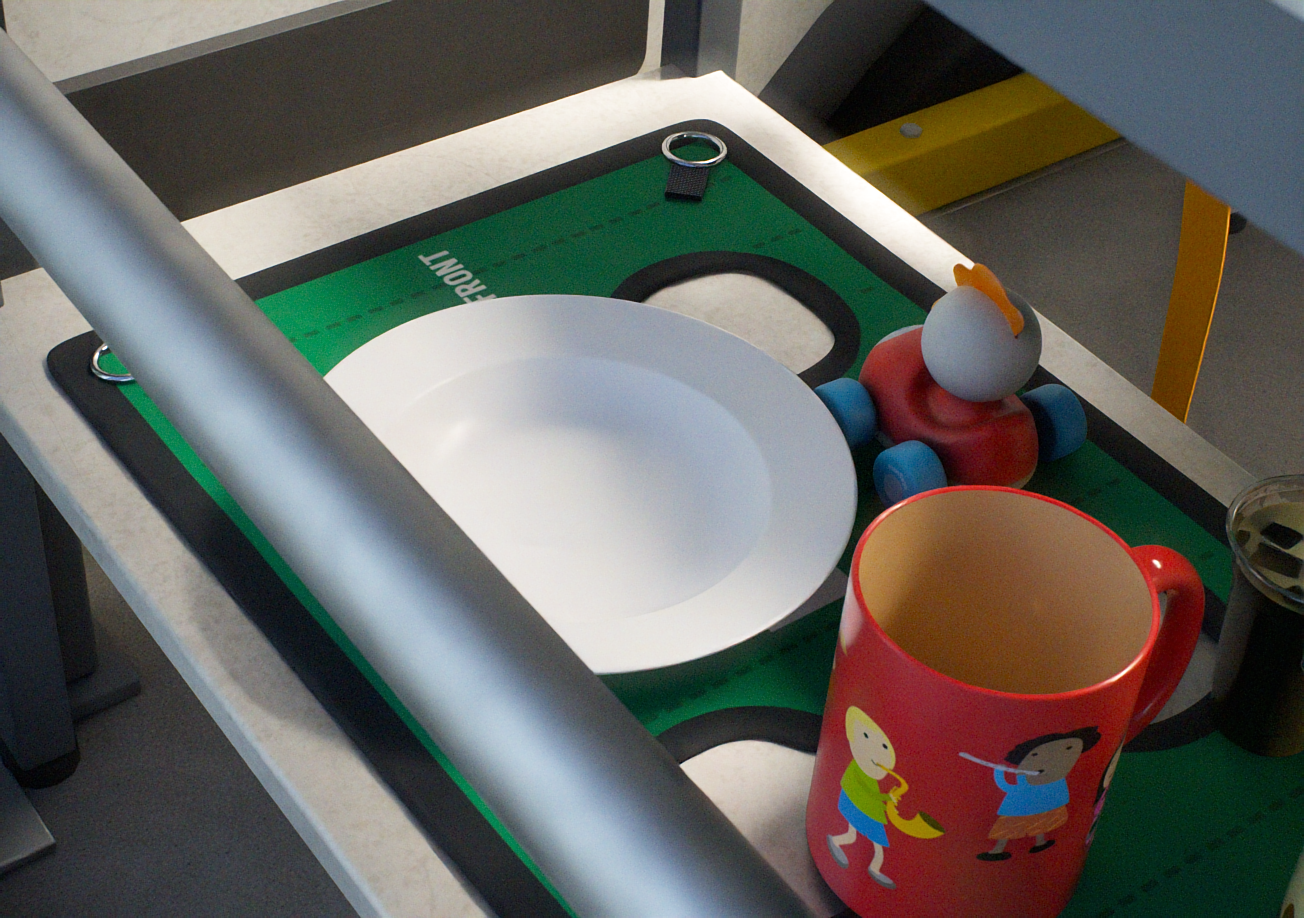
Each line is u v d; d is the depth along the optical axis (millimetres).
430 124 1384
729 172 1083
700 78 1151
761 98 1566
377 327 977
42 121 589
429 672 459
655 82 1146
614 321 939
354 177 1067
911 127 1568
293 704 813
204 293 538
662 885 415
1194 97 319
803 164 1097
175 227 563
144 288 541
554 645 460
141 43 1243
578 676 453
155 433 916
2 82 602
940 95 1687
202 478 897
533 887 754
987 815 696
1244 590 773
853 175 1092
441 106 1381
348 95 1333
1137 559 711
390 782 785
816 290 1015
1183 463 943
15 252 1020
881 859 725
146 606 850
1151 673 772
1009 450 889
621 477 900
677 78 1150
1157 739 821
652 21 1465
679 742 806
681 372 922
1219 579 887
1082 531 728
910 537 734
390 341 916
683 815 426
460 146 1092
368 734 801
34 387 938
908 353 914
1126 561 715
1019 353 870
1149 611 698
